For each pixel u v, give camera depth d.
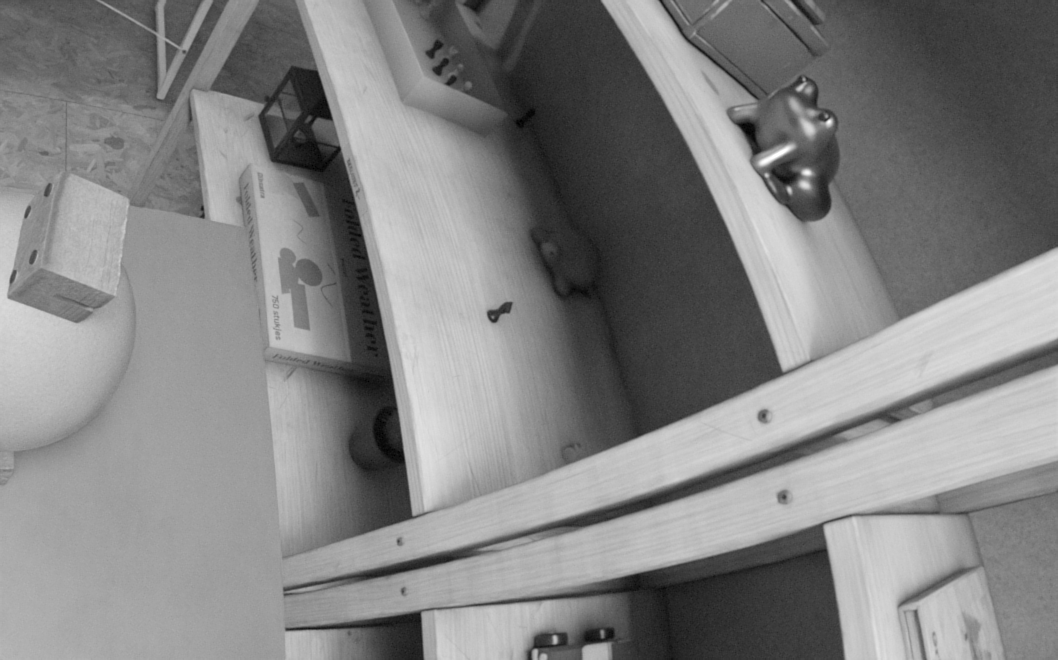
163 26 1.849
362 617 0.551
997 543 0.206
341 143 0.656
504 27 0.799
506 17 0.792
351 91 0.676
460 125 0.705
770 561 0.392
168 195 1.629
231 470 0.602
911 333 0.148
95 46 1.797
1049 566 0.170
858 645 0.157
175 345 0.639
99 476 0.576
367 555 0.557
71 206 0.350
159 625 0.538
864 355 0.170
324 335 0.907
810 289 0.229
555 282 0.628
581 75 0.666
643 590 0.515
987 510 0.216
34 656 0.511
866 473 0.166
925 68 0.250
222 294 0.672
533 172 0.712
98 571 0.546
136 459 0.588
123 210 0.363
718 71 0.315
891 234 0.300
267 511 0.593
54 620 0.525
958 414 0.127
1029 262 0.100
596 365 0.608
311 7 0.730
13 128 1.618
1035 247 0.187
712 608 0.460
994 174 0.211
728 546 0.236
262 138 1.097
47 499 0.561
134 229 0.681
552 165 0.730
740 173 0.248
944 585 0.166
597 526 0.327
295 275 0.937
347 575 0.595
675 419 0.539
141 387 0.615
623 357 0.617
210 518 0.581
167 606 0.545
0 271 0.385
